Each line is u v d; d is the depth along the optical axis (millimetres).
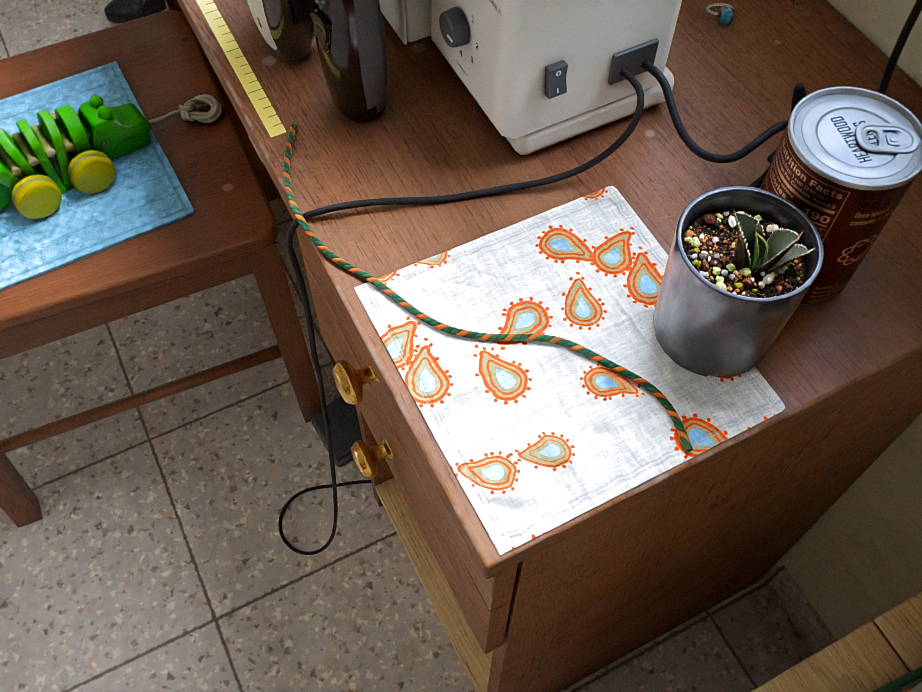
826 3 731
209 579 1251
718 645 1209
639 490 513
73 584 1247
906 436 865
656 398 540
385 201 610
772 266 493
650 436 529
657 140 652
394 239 604
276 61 692
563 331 566
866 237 522
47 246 981
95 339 1452
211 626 1218
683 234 513
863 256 548
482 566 495
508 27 532
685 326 519
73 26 1838
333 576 1254
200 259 983
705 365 538
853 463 853
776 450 652
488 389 544
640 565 753
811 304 579
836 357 558
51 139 964
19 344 990
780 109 669
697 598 1089
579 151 646
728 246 511
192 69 1131
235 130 1080
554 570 620
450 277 587
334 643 1207
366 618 1225
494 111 595
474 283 585
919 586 941
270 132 653
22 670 1187
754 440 545
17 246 981
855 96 519
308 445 1357
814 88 680
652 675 1188
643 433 530
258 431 1369
